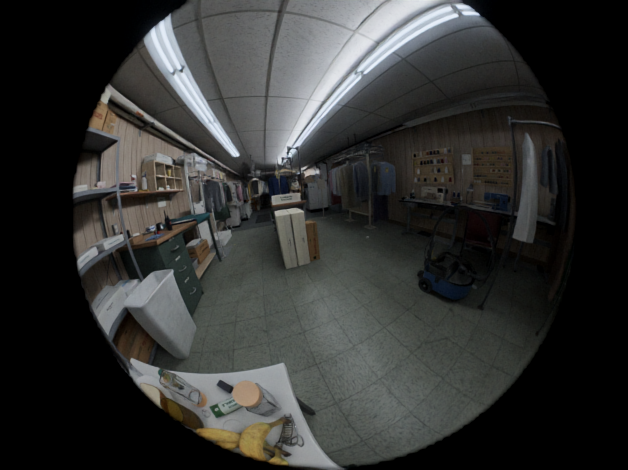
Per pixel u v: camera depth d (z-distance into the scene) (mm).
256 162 5536
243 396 92
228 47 552
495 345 321
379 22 458
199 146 2422
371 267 1790
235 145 3044
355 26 537
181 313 683
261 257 2295
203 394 92
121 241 415
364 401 386
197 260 1621
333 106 1945
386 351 697
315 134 3220
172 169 1400
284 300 1315
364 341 814
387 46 661
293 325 1009
